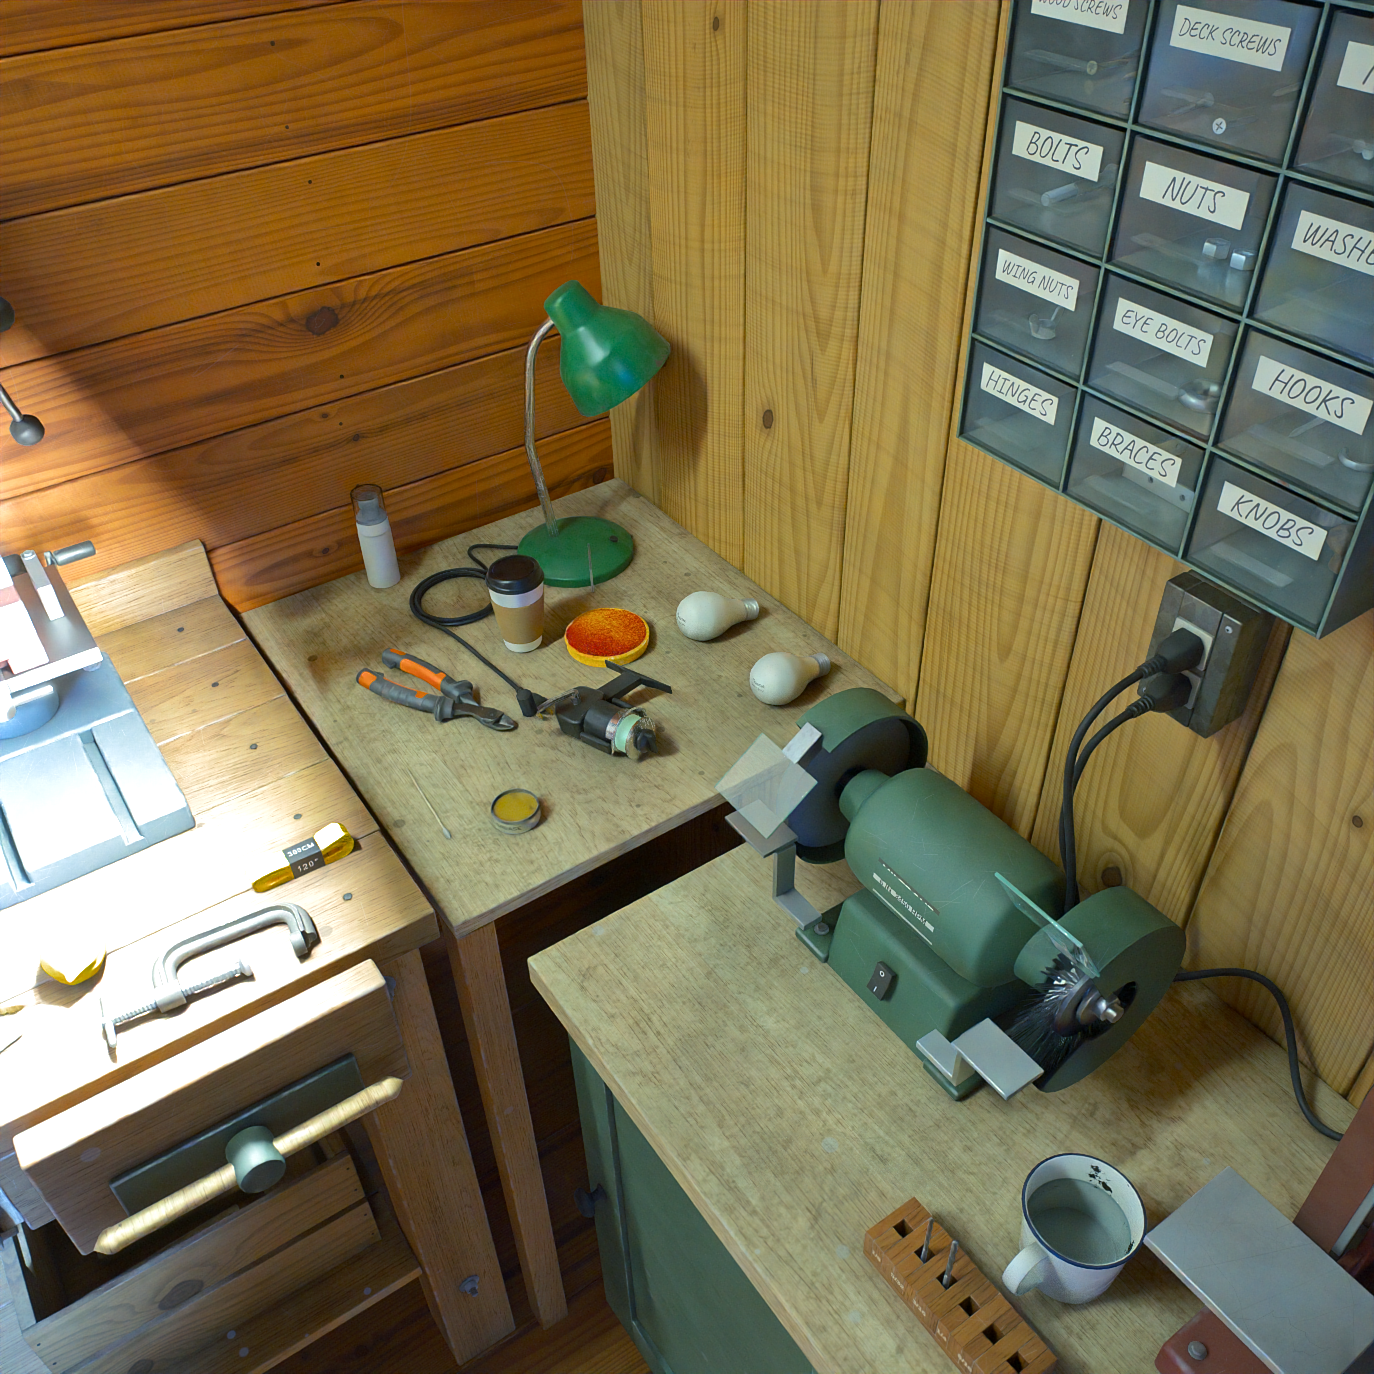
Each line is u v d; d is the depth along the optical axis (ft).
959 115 3.326
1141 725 3.628
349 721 4.535
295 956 3.558
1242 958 3.646
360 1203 4.875
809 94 3.777
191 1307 4.594
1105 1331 3.032
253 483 4.856
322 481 5.023
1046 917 2.783
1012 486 3.696
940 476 3.960
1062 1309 3.075
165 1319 4.545
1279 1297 2.442
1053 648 3.815
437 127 4.545
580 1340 5.572
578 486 5.787
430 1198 4.649
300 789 4.081
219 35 3.978
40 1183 3.134
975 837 3.419
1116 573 3.484
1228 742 3.378
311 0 4.075
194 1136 3.356
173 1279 4.449
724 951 3.947
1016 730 4.114
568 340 4.615
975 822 3.467
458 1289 5.123
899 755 3.962
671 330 4.956
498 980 4.061
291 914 3.621
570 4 4.577
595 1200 4.617
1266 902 3.484
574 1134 6.352
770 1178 3.359
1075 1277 2.962
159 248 4.211
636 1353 5.524
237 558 4.984
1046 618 3.790
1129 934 3.060
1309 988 3.471
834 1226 3.252
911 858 3.459
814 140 3.838
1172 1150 3.392
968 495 3.872
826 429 4.355
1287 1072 3.567
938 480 3.970
